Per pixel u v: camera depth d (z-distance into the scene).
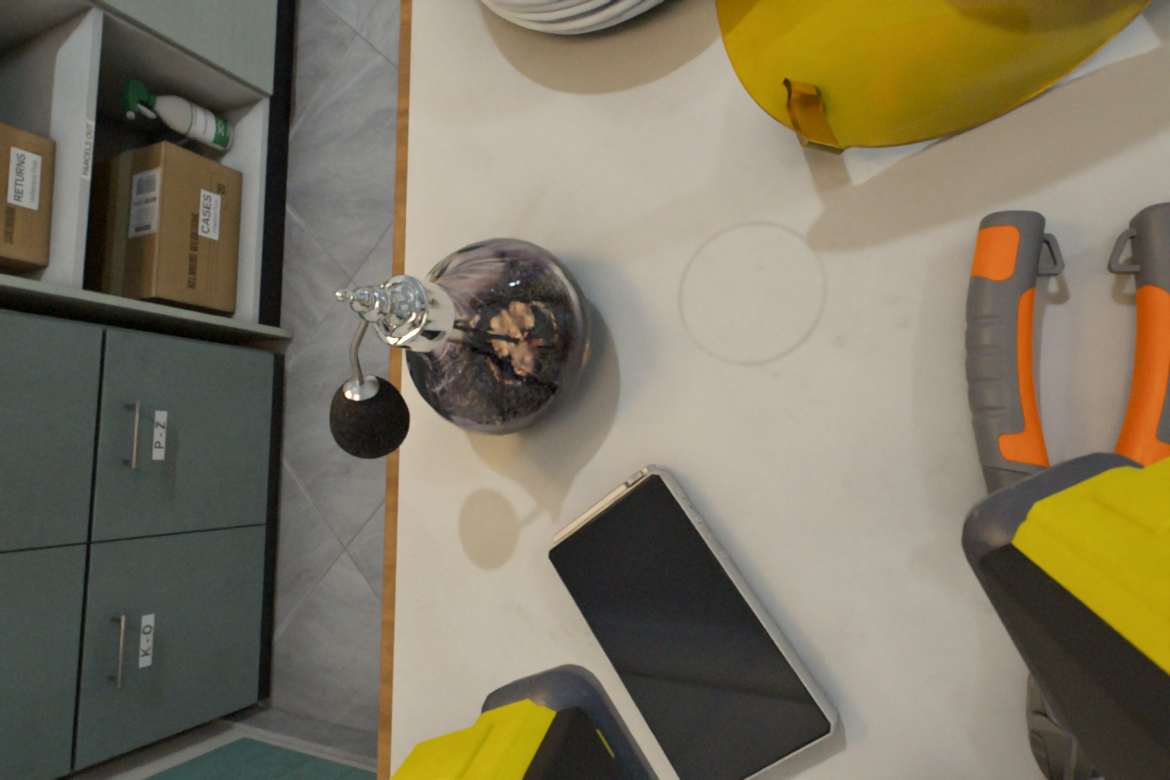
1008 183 0.253
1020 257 0.231
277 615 1.664
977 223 0.256
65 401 1.257
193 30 1.519
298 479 1.675
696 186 0.307
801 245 0.284
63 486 1.248
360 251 1.653
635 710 0.298
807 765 0.265
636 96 0.325
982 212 0.256
